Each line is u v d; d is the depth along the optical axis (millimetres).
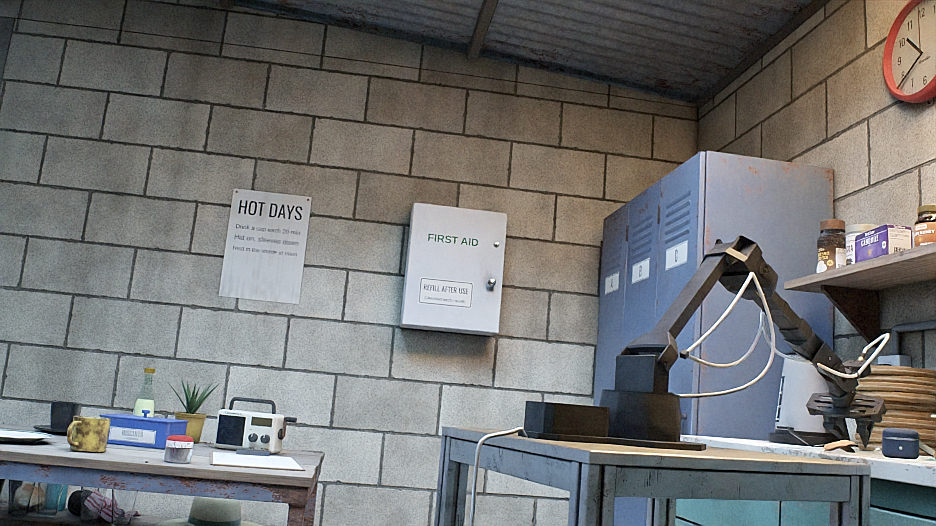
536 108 3226
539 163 3188
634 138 3266
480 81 3211
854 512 1078
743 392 2114
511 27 3051
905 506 1155
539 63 3305
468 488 2936
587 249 3157
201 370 2869
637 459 947
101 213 2910
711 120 3181
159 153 2977
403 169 3103
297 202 3019
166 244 2926
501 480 2958
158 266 2908
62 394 2785
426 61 3192
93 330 2837
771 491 1026
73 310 2838
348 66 3141
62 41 2994
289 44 3122
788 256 2199
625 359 1264
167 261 2916
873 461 1206
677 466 969
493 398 3005
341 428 2907
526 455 1067
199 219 2958
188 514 2780
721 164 2216
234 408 2864
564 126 3231
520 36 3082
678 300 1327
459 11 2971
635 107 3291
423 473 2922
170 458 1778
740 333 2141
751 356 2134
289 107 3079
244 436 2250
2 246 2838
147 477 1714
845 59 2264
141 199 2939
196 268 2927
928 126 1878
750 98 2853
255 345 2912
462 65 3211
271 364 2909
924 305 1830
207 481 1730
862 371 1562
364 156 3090
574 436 1126
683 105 3327
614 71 3263
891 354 1931
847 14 2273
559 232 3152
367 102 3128
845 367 1584
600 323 2983
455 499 1317
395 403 2950
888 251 1718
